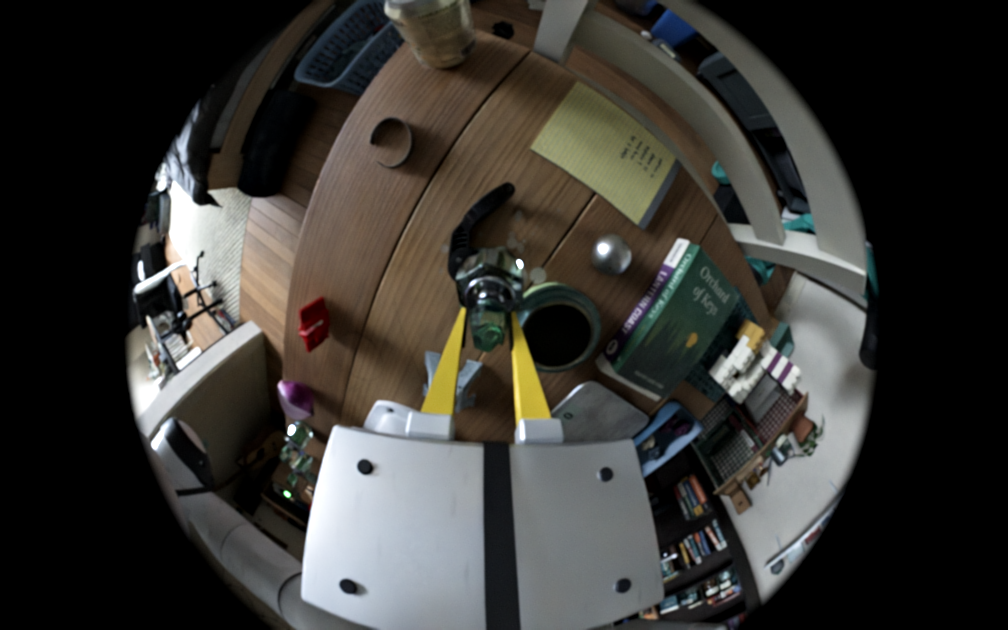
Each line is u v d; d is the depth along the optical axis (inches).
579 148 7.79
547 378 12.58
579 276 10.31
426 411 4.07
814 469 13.18
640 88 23.84
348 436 3.02
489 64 6.28
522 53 5.96
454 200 9.07
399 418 13.61
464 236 9.62
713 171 27.68
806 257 4.55
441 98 7.04
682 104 5.14
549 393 13.01
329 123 26.72
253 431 50.27
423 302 10.96
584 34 4.11
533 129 7.72
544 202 9.05
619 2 11.97
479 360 12.21
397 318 11.32
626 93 24.83
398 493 2.59
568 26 3.86
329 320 11.42
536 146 7.85
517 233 9.62
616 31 3.28
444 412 4.11
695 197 8.30
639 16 13.62
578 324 9.52
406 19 2.66
